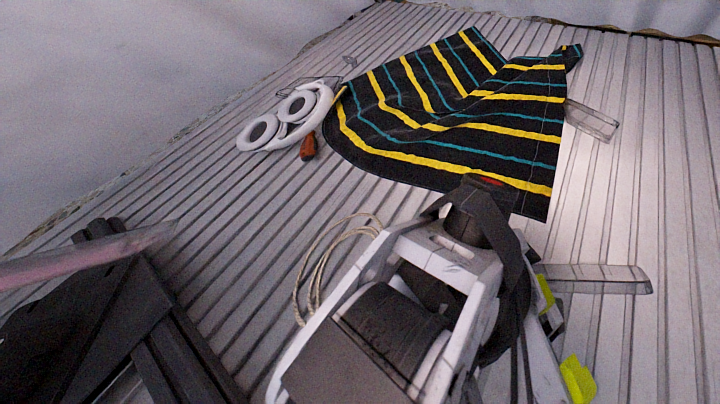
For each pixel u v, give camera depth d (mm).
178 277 357
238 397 263
